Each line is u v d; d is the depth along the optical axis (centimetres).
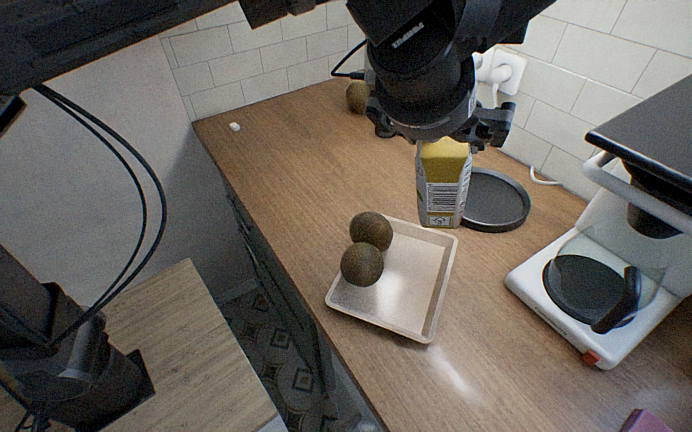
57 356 33.8
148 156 100.1
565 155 73.5
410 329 54.8
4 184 85.0
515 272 57.6
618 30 57.5
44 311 32.8
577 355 51.4
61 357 34.4
